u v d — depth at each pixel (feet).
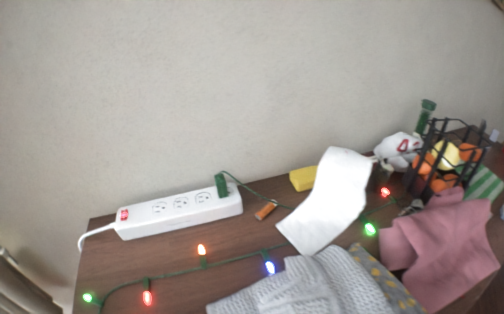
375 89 1.472
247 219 1.324
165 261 1.087
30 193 1.017
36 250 1.277
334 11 1.044
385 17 1.137
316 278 0.844
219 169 1.452
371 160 1.128
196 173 1.410
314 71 1.245
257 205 1.413
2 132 0.737
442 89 1.736
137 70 0.929
